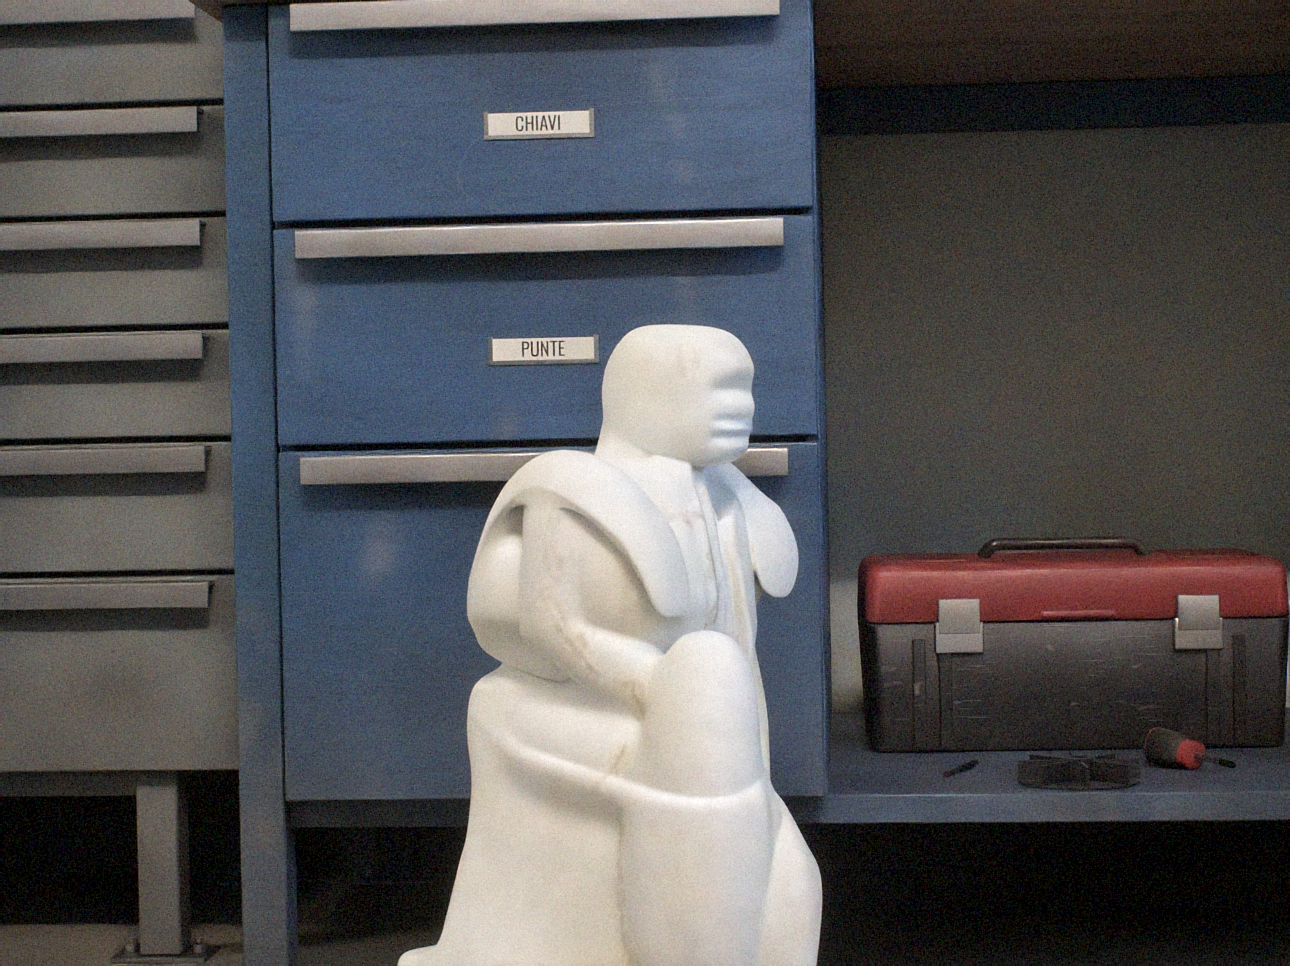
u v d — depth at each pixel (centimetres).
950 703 230.5
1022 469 269.2
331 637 205.8
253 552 208.3
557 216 218.2
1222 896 251.3
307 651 206.0
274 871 208.6
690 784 159.3
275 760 208.4
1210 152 267.0
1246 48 242.9
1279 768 216.0
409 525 205.1
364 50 204.7
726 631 171.0
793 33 201.8
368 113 204.8
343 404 205.4
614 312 203.4
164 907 229.9
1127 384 268.2
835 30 227.2
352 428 205.3
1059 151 268.3
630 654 164.1
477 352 204.4
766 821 160.6
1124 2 215.4
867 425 270.5
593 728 166.0
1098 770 208.2
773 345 202.4
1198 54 246.1
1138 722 230.4
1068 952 225.8
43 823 278.9
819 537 202.4
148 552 227.4
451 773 205.2
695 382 167.2
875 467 270.5
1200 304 267.4
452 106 204.2
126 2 224.0
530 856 169.3
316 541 205.8
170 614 227.3
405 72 204.5
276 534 208.1
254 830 208.7
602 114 203.2
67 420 227.8
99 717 228.0
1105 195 268.0
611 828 164.6
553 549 164.0
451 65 204.1
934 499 270.1
